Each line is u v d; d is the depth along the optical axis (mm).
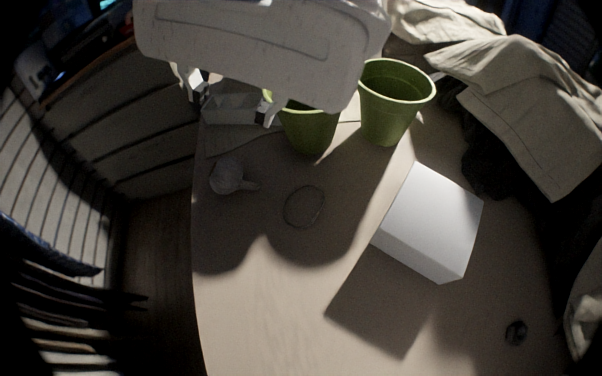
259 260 247
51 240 514
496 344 156
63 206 653
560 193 153
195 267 242
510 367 130
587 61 728
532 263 202
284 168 321
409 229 202
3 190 253
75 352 314
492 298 191
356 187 296
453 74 301
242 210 285
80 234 735
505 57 204
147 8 98
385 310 206
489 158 274
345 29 106
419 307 203
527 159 192
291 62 131
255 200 293
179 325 839
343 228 265
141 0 89
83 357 276
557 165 157
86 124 673
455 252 183
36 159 476
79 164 822
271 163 327
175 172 1116
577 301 103
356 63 123
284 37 119
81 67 483
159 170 1059
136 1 88
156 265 1020
